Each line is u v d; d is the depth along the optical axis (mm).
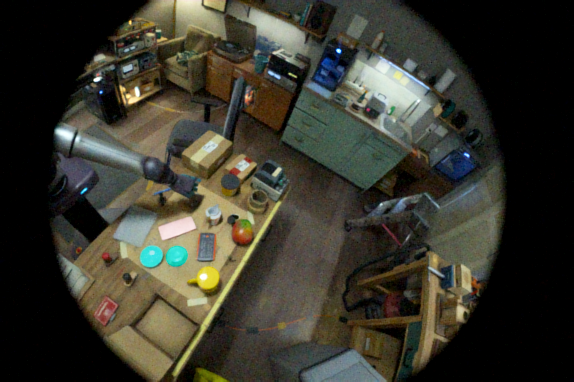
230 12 2234
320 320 1641
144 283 731
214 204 1009
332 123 2143
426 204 1733
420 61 1795
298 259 1892
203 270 738
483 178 1811
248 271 1700
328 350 1118
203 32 2321
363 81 2190
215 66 2369
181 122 1764
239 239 882
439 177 2131
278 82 2230
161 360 545
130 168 573
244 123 2728
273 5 2009
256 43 2287
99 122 2040
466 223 1747
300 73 2067
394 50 1843
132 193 1751
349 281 1918
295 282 1765
